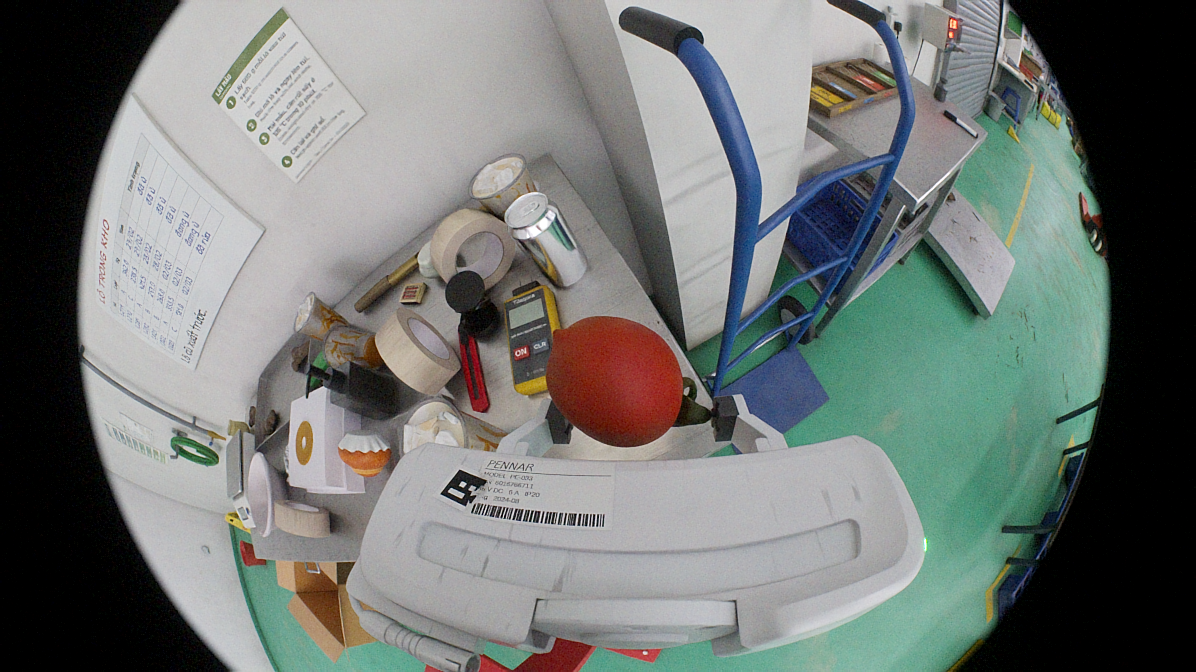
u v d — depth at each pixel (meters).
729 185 0.570
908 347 0.889
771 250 0.858
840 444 0.093
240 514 0.407
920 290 0.948
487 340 0.450
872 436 0.821
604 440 0.129
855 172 0.319
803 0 0.260
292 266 0.530
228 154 0.266
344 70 0.318
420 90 0.422
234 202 0.337
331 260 0.584
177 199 0.210
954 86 0.712
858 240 0.490
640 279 1.166
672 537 0.077
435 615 0.052
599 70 0.405
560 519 0.087
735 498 0.086
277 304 0.568
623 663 0.678
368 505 0.380
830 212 1.012
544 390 0.389
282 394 0.602
